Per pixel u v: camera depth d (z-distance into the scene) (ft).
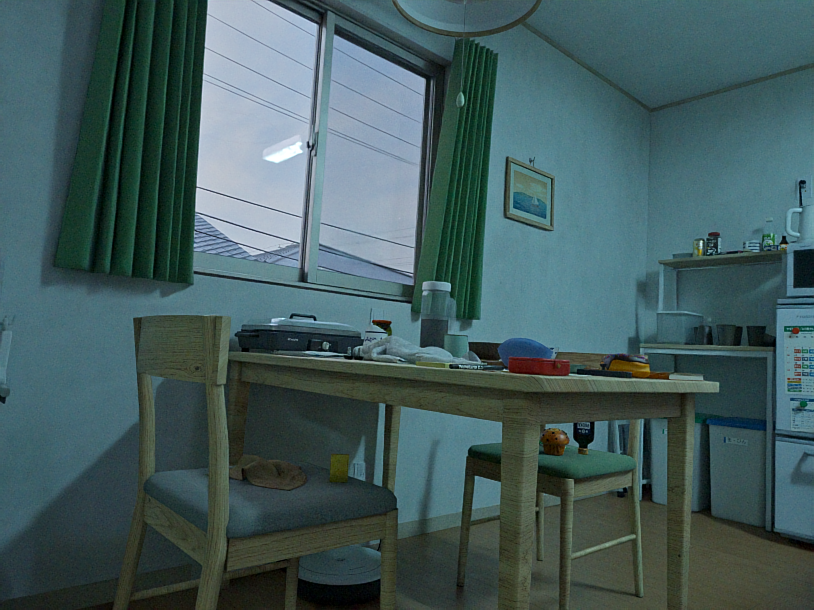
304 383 4.860
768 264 10.431
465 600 5.698
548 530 8.254
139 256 5.315
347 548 6.173
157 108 5.297
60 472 4.991
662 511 9.759
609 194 11.196
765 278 10.445
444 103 8.397
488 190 8.819
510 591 3.089
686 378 4.340
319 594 5.297
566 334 10.128
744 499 9.285
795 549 8.044
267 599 5.456
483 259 8.710
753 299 10.558
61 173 5.043
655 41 9.815
